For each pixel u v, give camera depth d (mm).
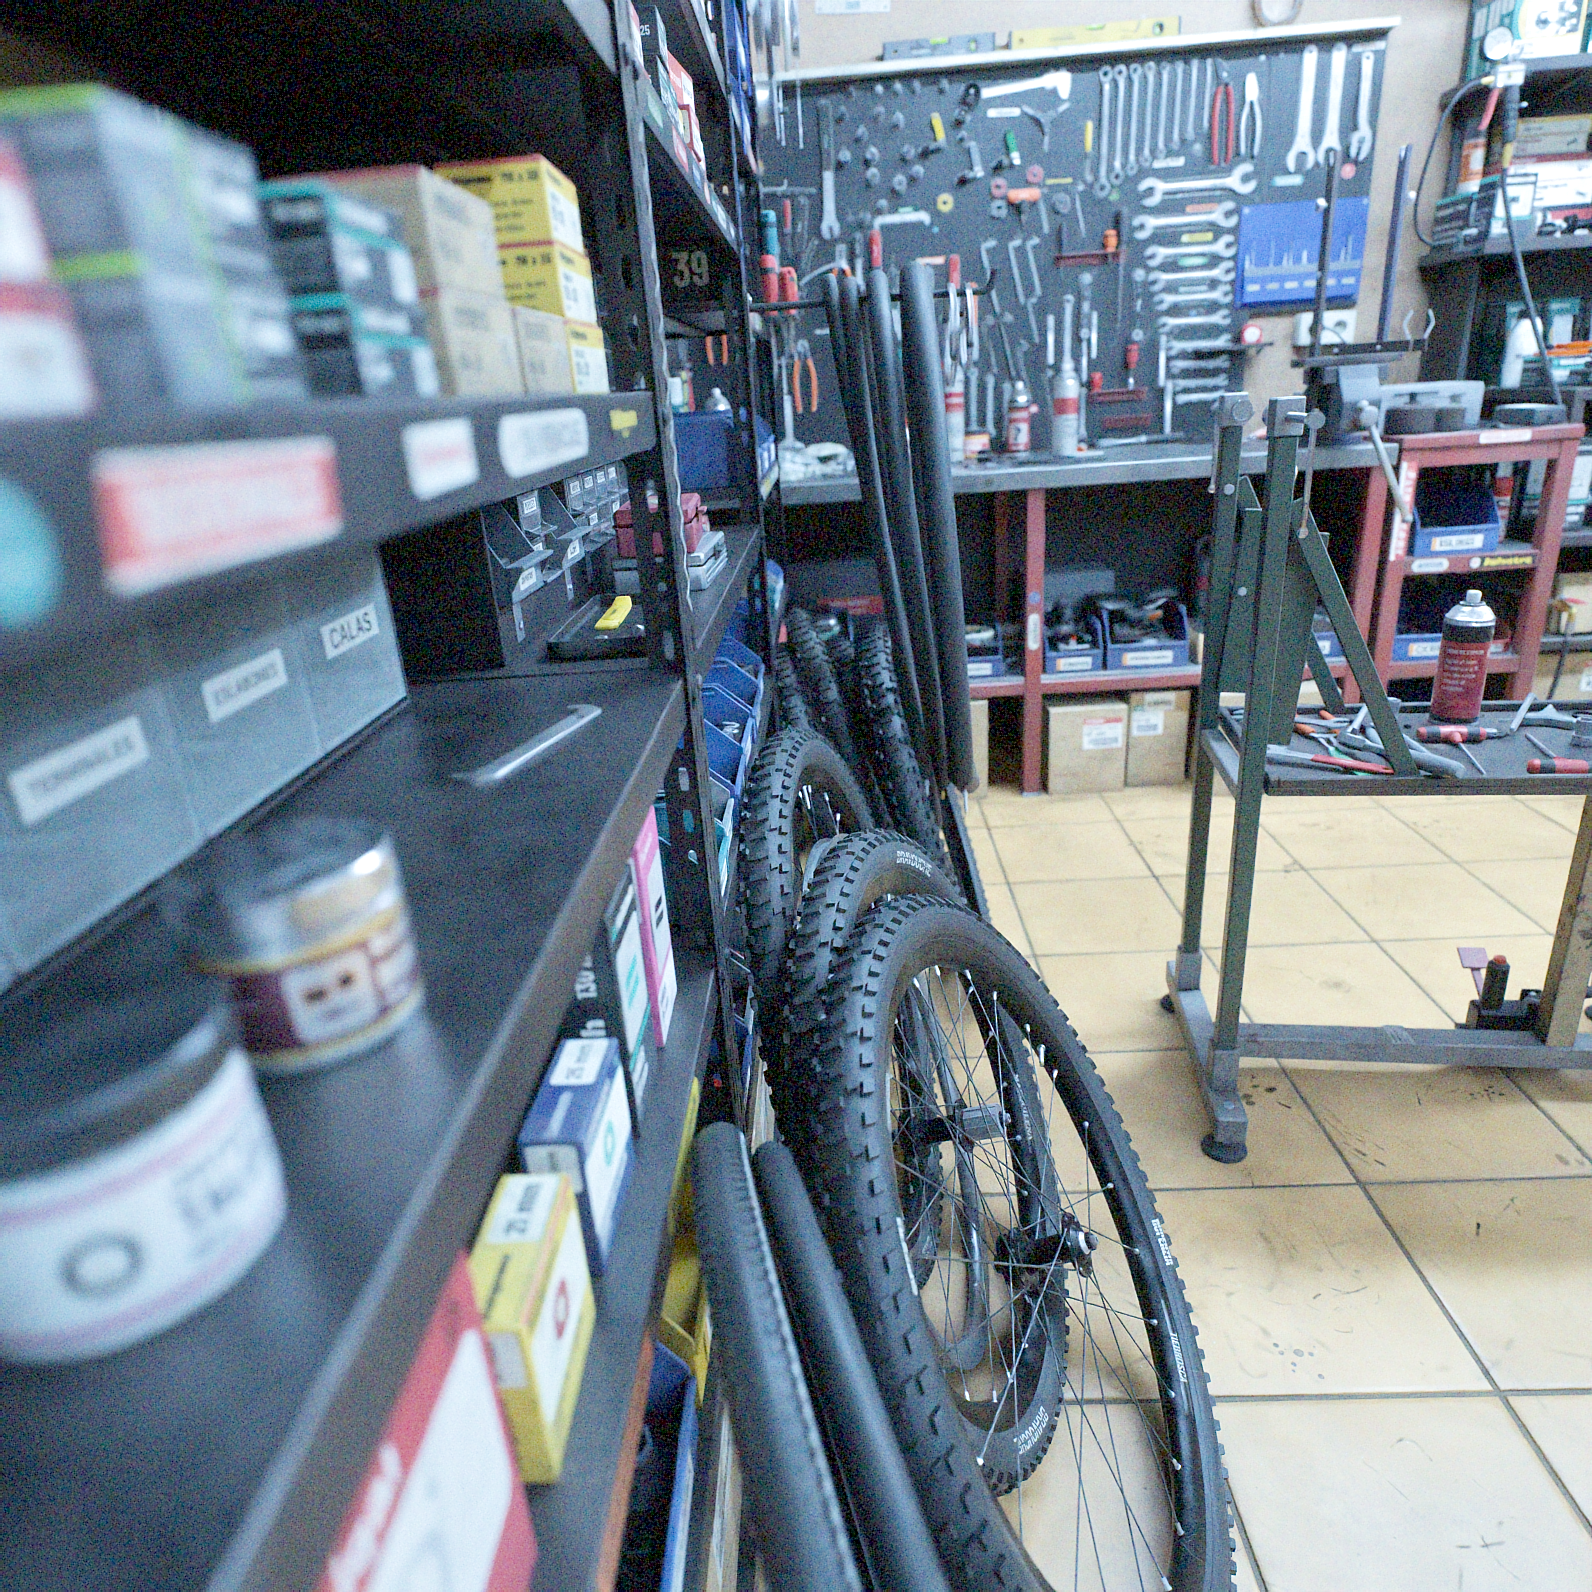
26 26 568
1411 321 3065
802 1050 924
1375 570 2718
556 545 1033
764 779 1201
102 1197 238
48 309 204
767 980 1058
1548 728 1554
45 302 203
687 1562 693
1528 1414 1171
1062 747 2914
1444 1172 1522
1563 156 2773
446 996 391
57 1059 250
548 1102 589
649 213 740
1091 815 2821
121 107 232
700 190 1109
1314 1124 1635
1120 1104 1710
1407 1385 1214
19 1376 244
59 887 469
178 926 336
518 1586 427
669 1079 760
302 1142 317
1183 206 2960
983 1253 1412
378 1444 259
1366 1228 1434
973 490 2663
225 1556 202
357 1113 329
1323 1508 1091
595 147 711
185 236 253
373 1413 257
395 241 378
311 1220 286
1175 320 3063
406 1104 331
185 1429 229
